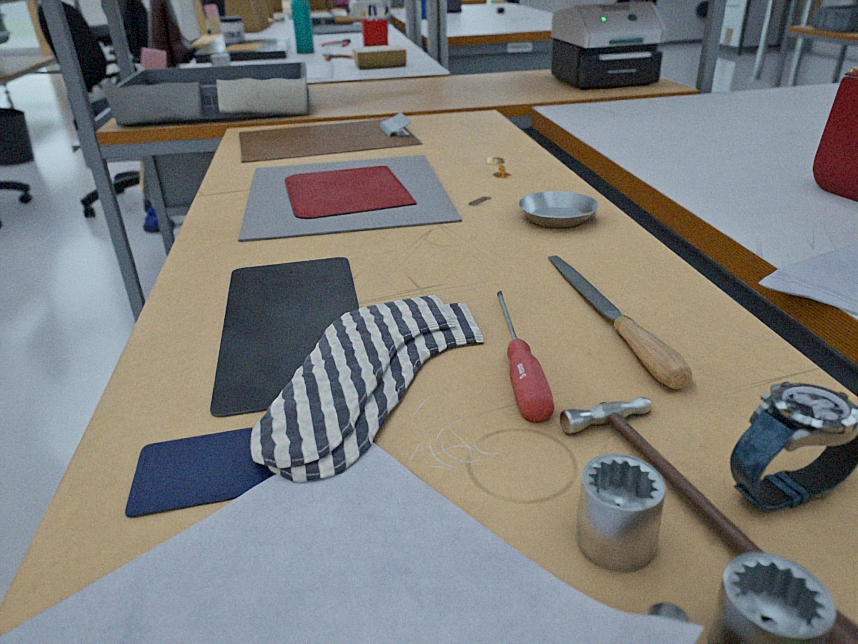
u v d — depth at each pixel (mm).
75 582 373
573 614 339
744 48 6925
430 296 643
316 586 362
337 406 479
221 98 1380
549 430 473
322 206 900
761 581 317
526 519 400
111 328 2214
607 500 378
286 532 396
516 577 362
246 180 1040
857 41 3762
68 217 3206
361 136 1256
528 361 510
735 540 366
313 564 375
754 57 6761
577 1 9586
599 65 1562
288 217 873
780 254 724
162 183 1845
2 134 3970
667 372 499
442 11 2202
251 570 373
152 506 418
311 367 531
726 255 782
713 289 657
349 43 2614
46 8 1258
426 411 498
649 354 521
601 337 584
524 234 802
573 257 737
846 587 353
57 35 1281
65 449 1668
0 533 1431
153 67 2418
